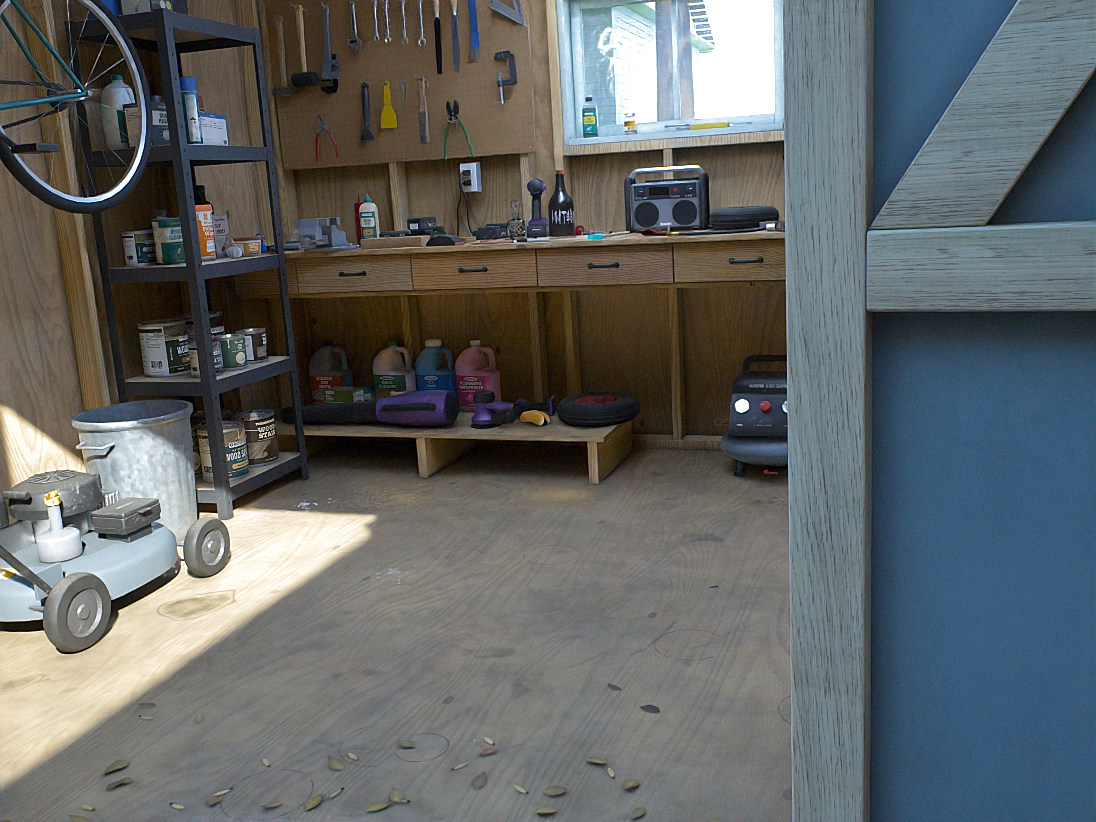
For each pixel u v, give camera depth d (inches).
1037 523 33.19
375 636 103.88
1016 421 32.83
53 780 80.74
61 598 101.22
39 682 98.01
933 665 35.60
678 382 167.81
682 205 154.12
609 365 174.62
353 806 74.90
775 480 149.18
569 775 77.23
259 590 118.22
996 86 30.00
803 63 31.93
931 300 31.76
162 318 160.92
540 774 77.59
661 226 155.61
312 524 141.43
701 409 171.15
